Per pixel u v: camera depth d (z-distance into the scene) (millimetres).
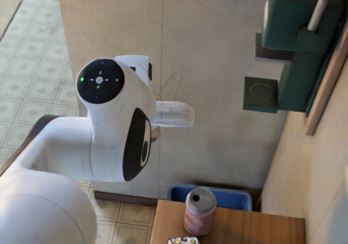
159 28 1292
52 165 679
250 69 1368
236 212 1118
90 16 1289
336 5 899
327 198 952
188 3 1218
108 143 661
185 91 1472
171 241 1011
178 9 1236
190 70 1400
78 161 673
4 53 2608
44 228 418
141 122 686
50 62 2579
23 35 2709
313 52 986
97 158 667
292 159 1341
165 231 1079
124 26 1302
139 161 682
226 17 1237
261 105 1128
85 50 1390
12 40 2678
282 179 1454
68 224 443
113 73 651
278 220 1109
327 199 951
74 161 674
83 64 1435
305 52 1000
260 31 1258
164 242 1062
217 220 1103
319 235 976
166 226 1087
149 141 726
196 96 1484
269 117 1518
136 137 676
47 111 2358
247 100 1137
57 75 2519
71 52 1403
